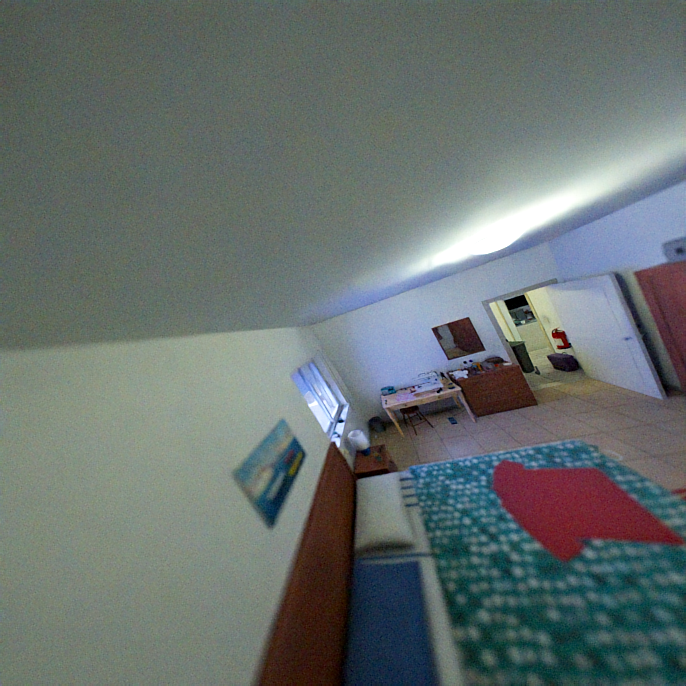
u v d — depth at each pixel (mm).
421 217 630
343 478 1923
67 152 199
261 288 790
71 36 140
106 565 576
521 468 1648
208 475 930
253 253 508
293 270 714
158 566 660
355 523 1721
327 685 891
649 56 316
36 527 514
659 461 1753
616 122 468
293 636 864
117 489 665
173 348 1092
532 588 1020
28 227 259
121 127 194
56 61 147
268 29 165
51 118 174
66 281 382
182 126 209
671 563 955
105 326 651
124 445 732
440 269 2017
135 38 149
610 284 2228
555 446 1736
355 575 1251
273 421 1512
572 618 899
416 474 1924
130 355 894
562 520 1240
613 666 769
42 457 571
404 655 892
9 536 479
